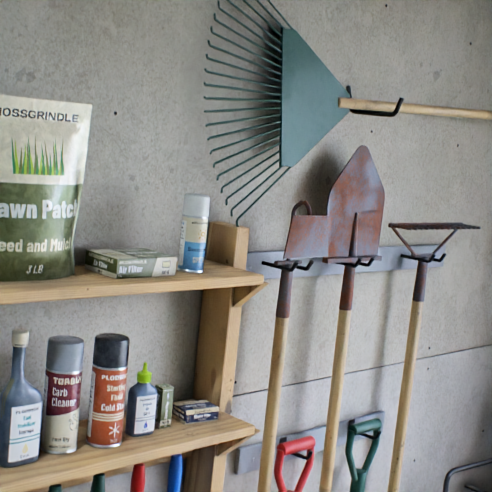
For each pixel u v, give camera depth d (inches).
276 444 85.85
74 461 60.51
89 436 63.70
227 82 74.00
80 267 65.24
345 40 83.68
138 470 70.60
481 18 99.45
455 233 103.35
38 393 58.95
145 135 68.89
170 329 74.23
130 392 66.02
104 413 63.03
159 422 68.48
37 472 58.07
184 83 70.75
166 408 68.62
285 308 79.17
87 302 67.70
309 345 87.73
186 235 67.52
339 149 85.81
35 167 57.25
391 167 92.29
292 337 85.66
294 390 87.29
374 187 86.36
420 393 103.97
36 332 64.92
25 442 58.66
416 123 94.09
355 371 94.45
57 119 58.88
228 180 76.02
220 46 72.77
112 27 65.04
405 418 96.47
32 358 65.06
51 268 59.26
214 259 74.55
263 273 80.34
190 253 67.58
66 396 60.92
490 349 114.18
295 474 89.72
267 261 80.45
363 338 93.98
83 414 69.28
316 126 79.40
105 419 63.10
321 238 78.64
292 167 81.49
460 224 97.50
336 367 86.48
